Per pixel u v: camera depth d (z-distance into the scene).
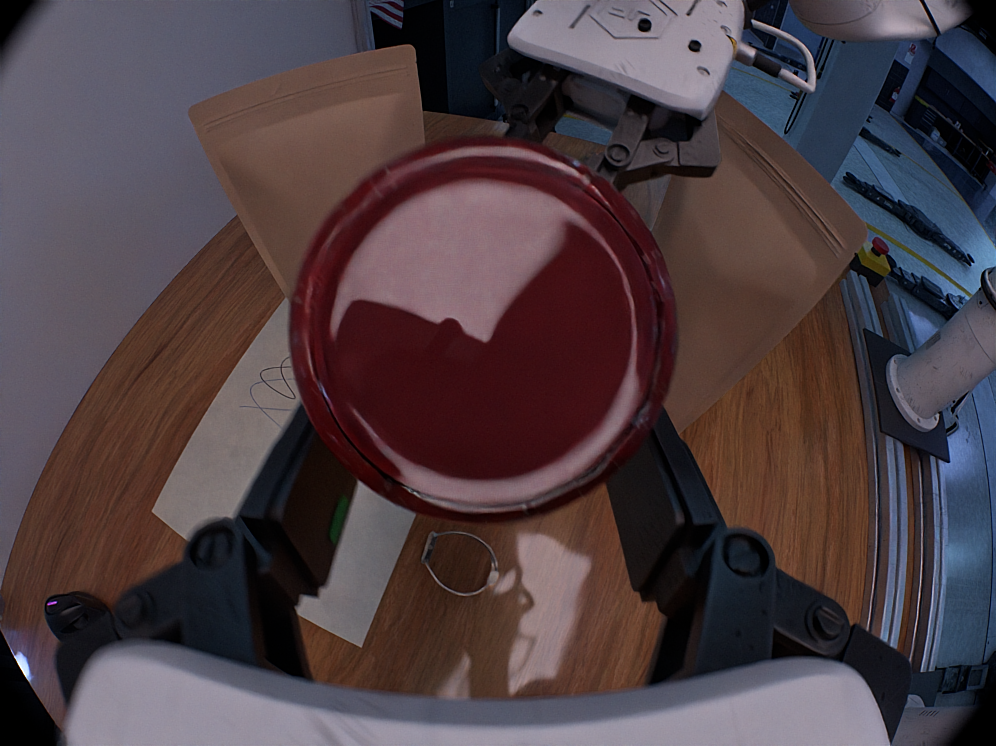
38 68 0.159
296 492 0.066
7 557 0.241
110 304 0.421
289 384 0.429
